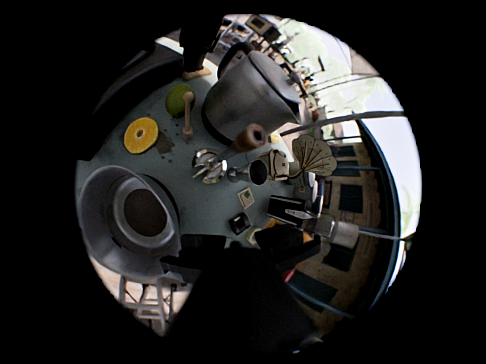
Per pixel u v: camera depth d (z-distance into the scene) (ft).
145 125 0.240
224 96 0.273
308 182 0.848
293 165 0.975
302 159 0.558
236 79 0.202
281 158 0.760
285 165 0.808
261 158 0.785
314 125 1.441
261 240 0.351
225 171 0.619
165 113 0.317
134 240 0.226
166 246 0.343
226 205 0.668
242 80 0.199
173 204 0.358
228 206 0.679
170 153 0.401
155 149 0.335
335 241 1.507
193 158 0.478
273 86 0.189
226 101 0.289
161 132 0.337
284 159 0.793
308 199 1.176
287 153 1.167
